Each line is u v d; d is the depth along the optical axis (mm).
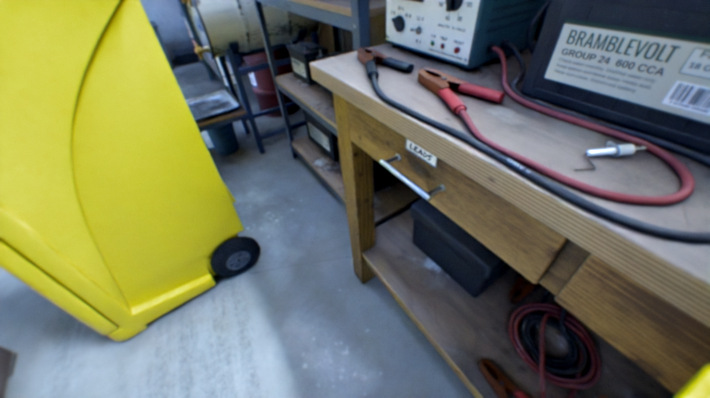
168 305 1103
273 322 1099
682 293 230
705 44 293
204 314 1136
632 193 288
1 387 947
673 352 278
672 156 316
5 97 598
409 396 901
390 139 545
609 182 302
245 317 1119
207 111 1777
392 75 565
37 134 655
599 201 282
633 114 363
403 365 967
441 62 608
